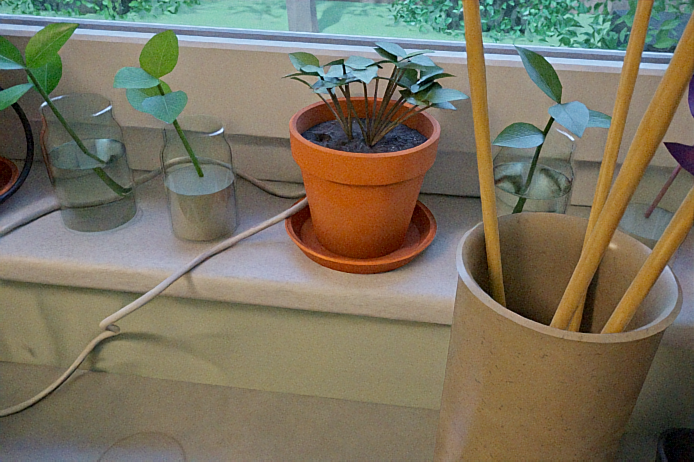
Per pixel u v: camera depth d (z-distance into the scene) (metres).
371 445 0.537
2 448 0.526
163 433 0.543
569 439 0.310
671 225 0.246
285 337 0.550
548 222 0.359
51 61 0.473
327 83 0.417
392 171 0.442
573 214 0.580
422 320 0.483
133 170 0.635
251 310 0.539
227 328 0.554
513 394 0.305
